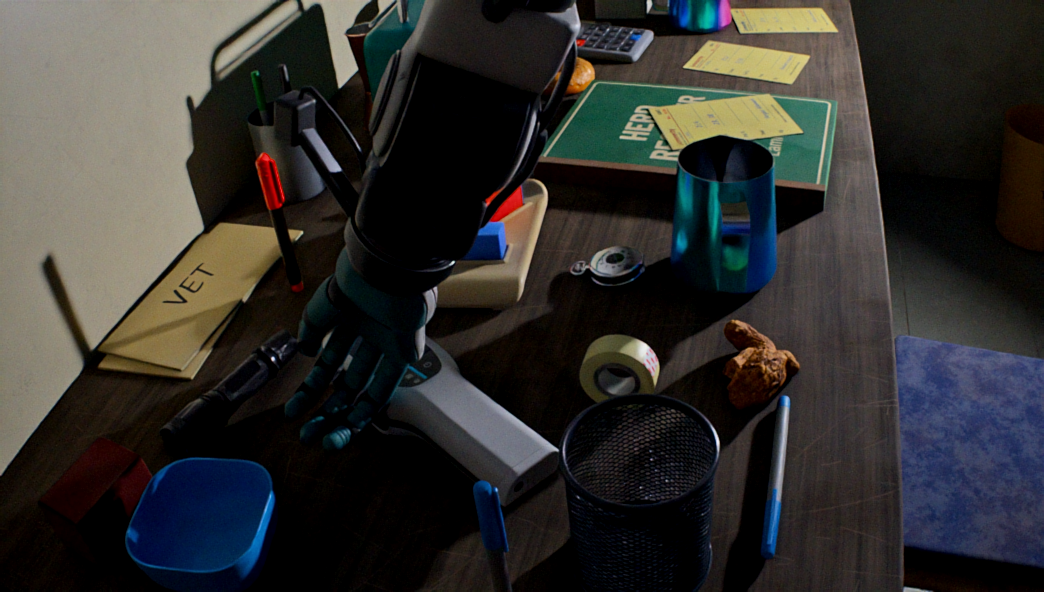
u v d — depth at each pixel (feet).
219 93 3.120
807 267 2.592
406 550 1.906
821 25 4.151
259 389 2.375
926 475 3.065
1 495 2.094
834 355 2.276
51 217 2.339
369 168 1.533
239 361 2.482
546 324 2.493
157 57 2.739
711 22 4.094
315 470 2.120
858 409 2.111
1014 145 6.323
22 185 2.204
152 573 1.727
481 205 1.563
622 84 3.554
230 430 2.255
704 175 2.584
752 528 1.865
